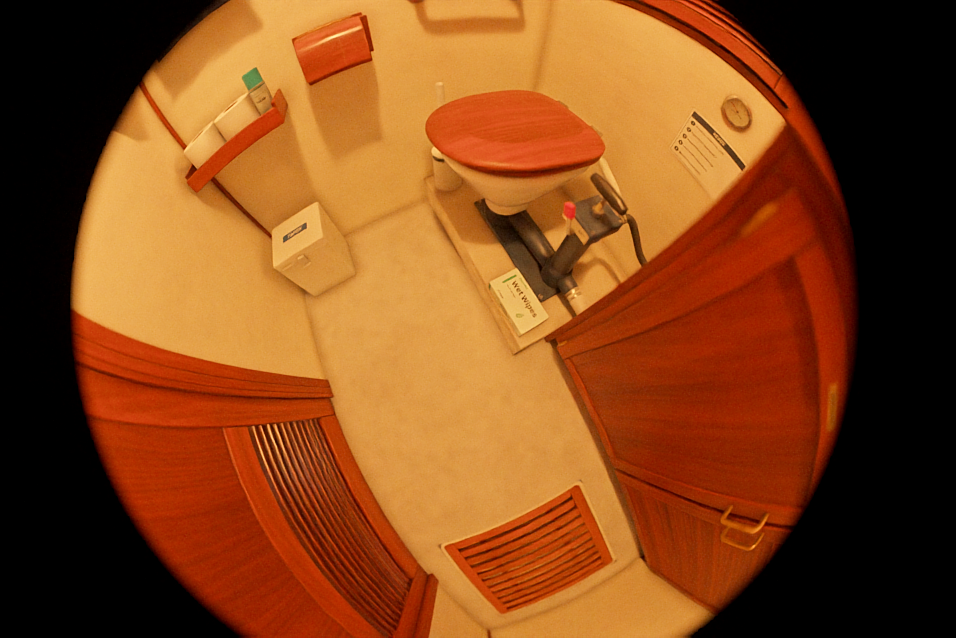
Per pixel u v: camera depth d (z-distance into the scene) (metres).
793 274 0.068
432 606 0.367
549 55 0.471
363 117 0.526
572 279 0.645
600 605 0.335
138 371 0.105
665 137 0.352
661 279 0.268
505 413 0.732
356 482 0.594
